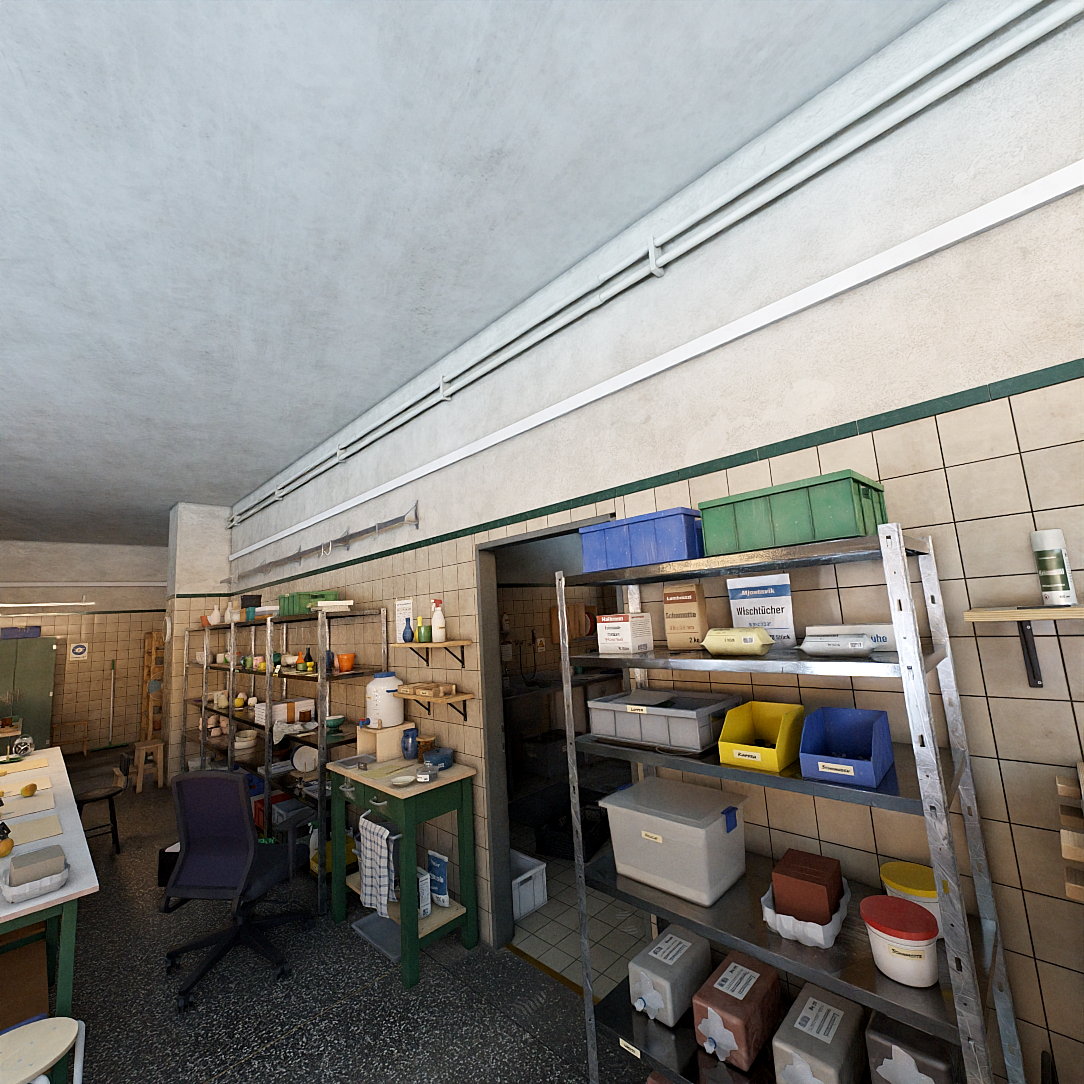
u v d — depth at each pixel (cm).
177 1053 202.5
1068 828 117.3
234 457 470.3
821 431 159.2
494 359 280.1
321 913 292.5
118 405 351.7
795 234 168.6
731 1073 132.0
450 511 302.0
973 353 134.2
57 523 678.3
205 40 139.7
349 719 381.1
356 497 388.1
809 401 162.5
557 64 151.7
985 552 130.3
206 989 238.1
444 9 136.2
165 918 300.9
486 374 284.5
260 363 309.1
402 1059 192.8
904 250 144.4
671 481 196.3
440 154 178.5
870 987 105.6
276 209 197.1
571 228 216.9
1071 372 120.9
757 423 174.1
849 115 153.4
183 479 525.6
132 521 695.1
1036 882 120.5
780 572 165.9
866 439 150.6
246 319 264.9
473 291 254.4
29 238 203.2
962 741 130.1
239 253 218.7
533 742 521.6
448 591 299.1
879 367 149.3
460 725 283.4
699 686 183.7
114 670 823.1
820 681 155.7
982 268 133.8
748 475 175.3
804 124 168.5
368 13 136.0
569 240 223.9
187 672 589.2
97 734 797.7
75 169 175.0
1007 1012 121.5
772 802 163.7
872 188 153.2
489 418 280.3
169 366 305.7
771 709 145.6
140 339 276.3
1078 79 123.0
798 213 168.3
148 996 236.0
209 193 188.0
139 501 597.6
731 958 156.7
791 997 156.5
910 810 101.3
